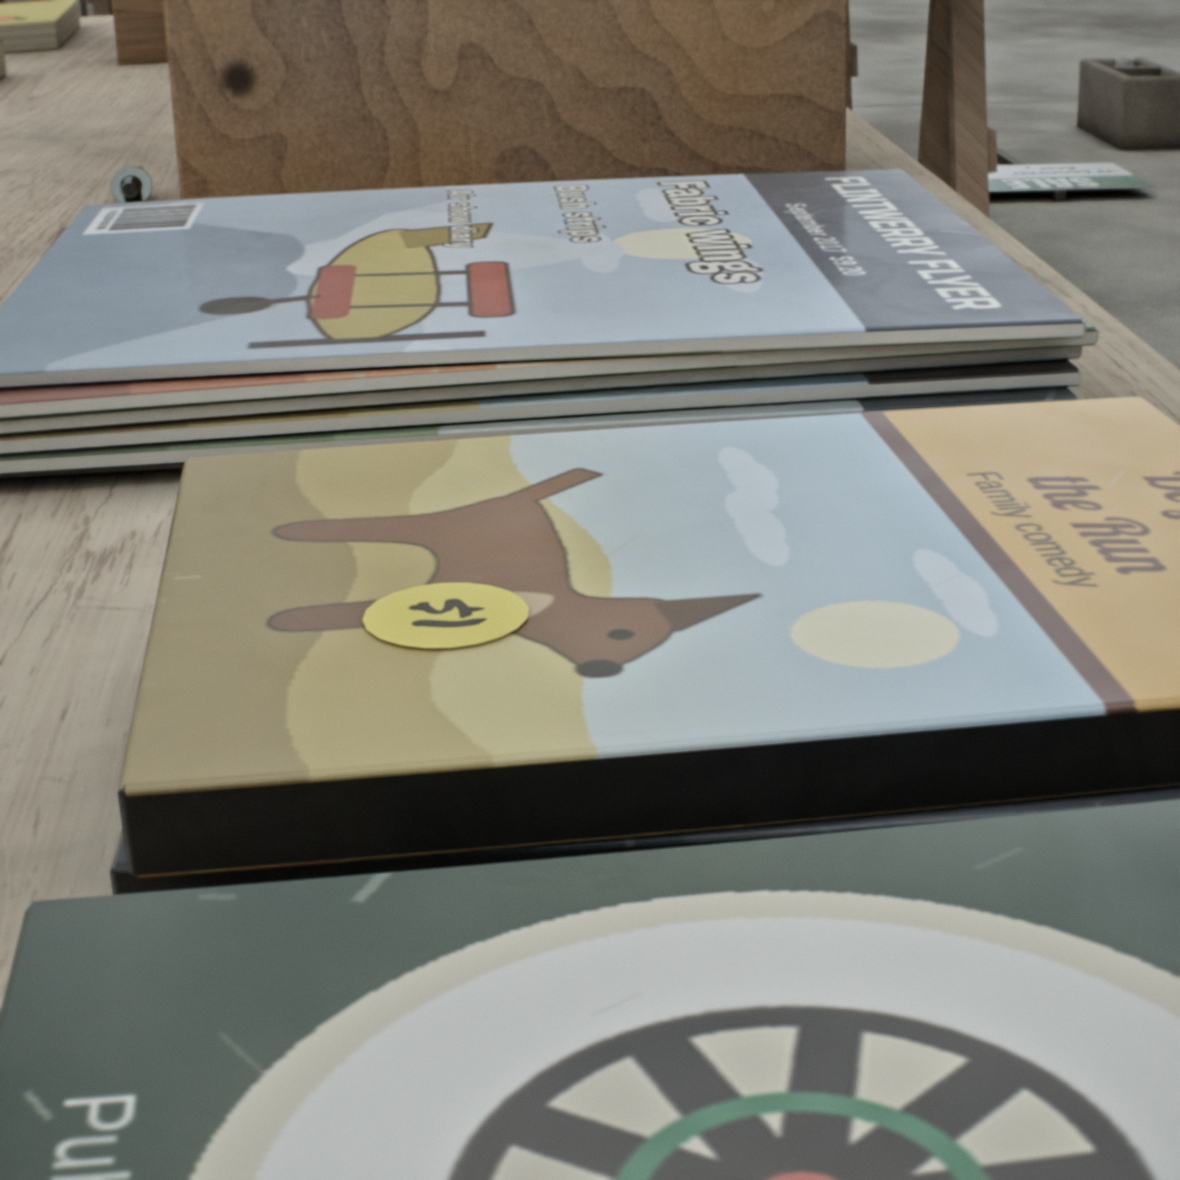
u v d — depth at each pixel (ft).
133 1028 0.660
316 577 1.035
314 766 0.837
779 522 1.093
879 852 0.758
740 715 0.871
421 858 0.861
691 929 0.711
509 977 0.685
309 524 1.110
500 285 1.784
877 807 0.872
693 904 0.727
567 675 0.915
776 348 1.618
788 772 0.860
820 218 2.019
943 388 1.659
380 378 1.591
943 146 12.204
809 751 0.857
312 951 0.703
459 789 0.842
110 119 3.446
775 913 0.719
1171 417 1.698
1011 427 1.239
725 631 0.957
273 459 1.218
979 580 1.008
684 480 1.161
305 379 1.584
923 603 0.982
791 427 1.249
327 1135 0.605
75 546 1.477
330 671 0.926
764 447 1.214
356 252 1.929
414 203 2.146
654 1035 0.651
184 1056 0.645
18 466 1.580
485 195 2.175
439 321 1.672
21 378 1.576
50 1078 0.634
